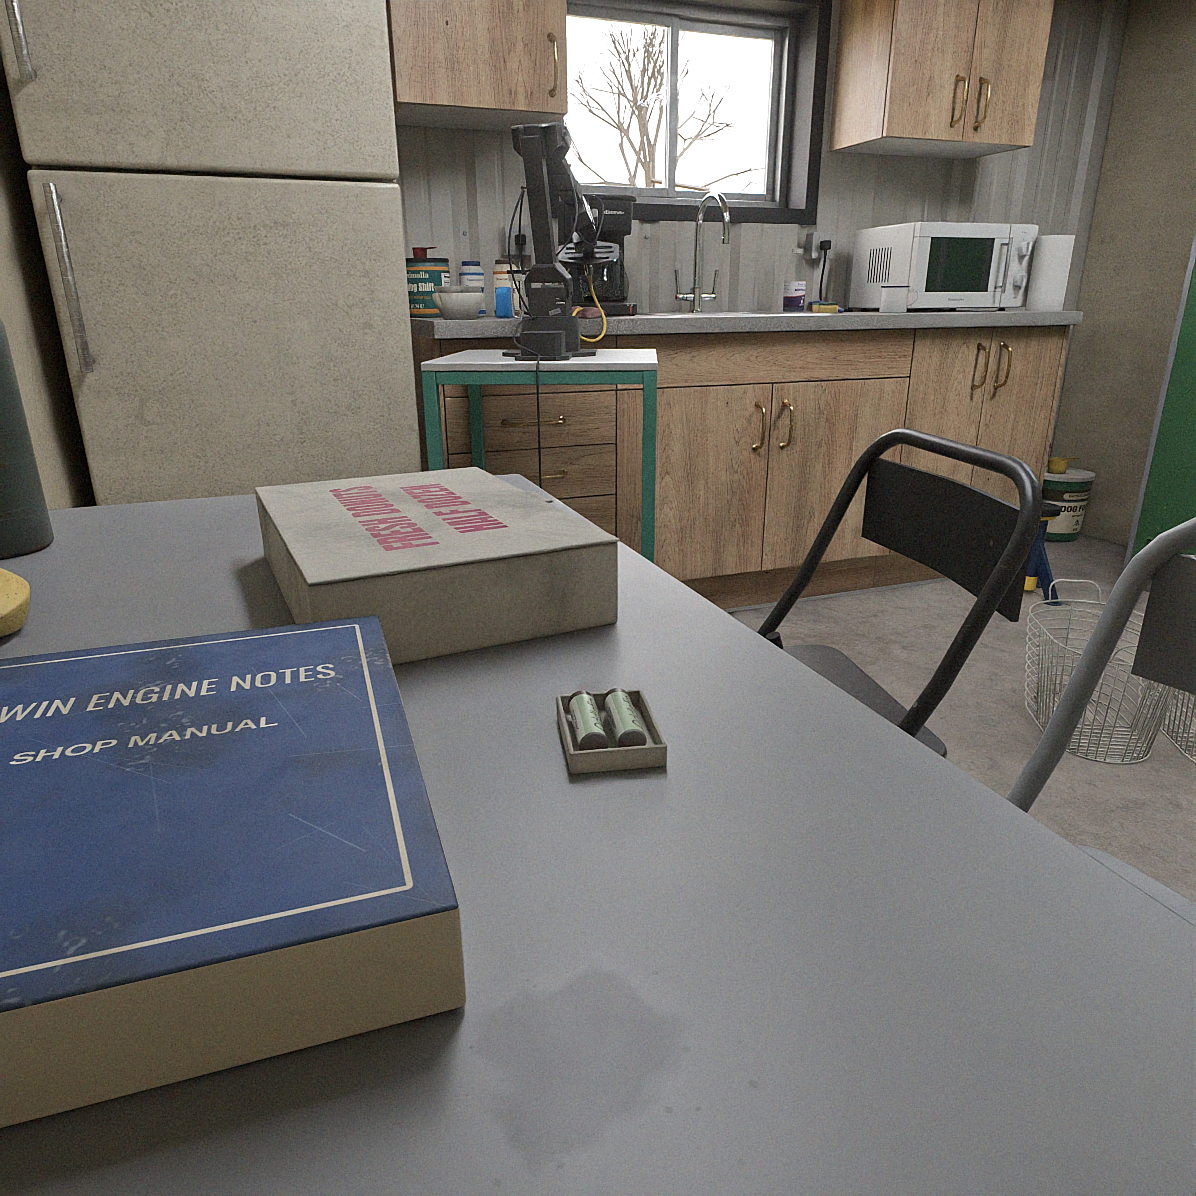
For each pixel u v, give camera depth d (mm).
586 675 511
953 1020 265
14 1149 227
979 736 1942
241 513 910
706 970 286
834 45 2787
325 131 1734
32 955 238
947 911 313
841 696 482
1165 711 1794
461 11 2113
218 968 236
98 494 1797
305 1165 222
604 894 323
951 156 3006
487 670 519
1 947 241
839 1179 218
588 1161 223
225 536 821
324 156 1748
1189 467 2687
